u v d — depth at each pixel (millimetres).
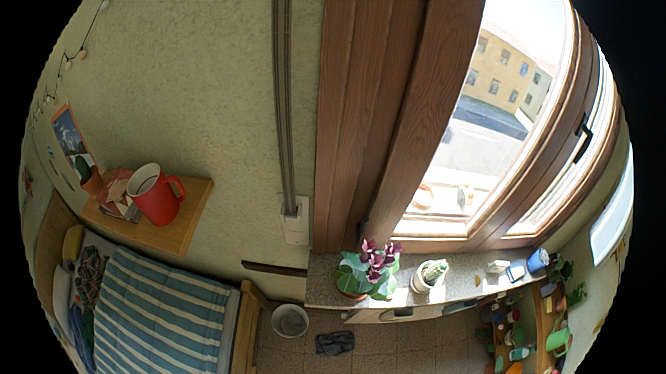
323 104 269
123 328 544
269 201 463
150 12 148
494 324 975
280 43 197
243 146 352
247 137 337
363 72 237
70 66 127
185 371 526
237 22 195
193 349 613
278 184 420
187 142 345
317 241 545
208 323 723
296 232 543
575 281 500
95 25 100
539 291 655
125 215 288
